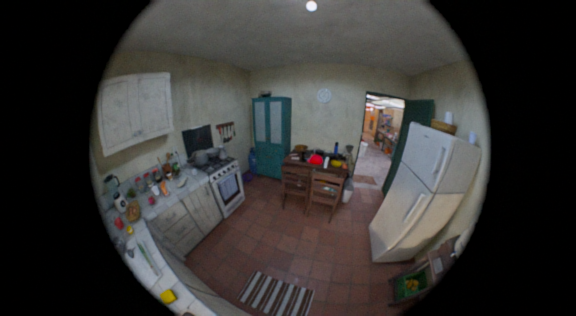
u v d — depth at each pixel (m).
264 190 2.353
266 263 1.015
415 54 0.691
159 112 0.759
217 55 1.325
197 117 1.487
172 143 1.155
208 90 1.563
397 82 1.490
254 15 0.637
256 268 0.938
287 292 0.687
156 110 0.722
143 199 0.599
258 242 1.286
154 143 0.905
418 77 1.114
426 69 0.840
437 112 0.822
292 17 0.698
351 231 1.404
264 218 1.691
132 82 0.384
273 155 2.408
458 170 0.322
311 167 1.878
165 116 0.834
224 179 1.427
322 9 0.557
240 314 0.293
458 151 0.308
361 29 0.705
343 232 1.410
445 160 0.381
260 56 1.622
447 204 0.397
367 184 2.469
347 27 0.737
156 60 0.650
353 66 1.709
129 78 0.337
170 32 0.455
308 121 2.341
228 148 2.236
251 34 0.950
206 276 0.681
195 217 1.036
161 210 0.637
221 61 1.588
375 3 0.326
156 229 0.554
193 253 0.895
